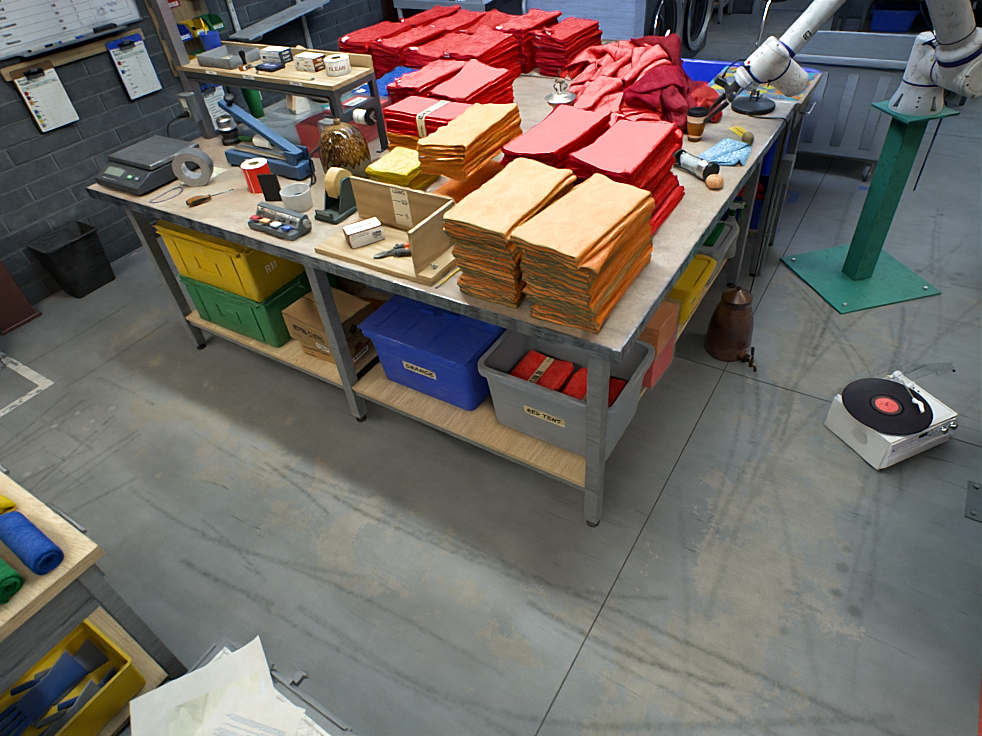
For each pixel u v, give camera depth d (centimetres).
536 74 333.1
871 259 314.9
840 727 170.9
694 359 288.5
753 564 209.2
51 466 271.6
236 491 252.1
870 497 225.0
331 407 284.8
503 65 320.2
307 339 266.3
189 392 301.3
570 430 215.2
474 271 173.9
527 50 329.8
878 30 641.6
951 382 264.0
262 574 222.2
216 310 294.5
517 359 241.0
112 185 259.9
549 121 213.9
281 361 285.1
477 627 200.9
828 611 195.2
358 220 219.2
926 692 175.6
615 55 275.0
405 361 244.8
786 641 189.4
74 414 296.2
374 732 179.9
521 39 323.6
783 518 221.5
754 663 185.4
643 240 178.2
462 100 262.0
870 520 218.0
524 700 183.0
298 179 253.1
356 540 229.7
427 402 250.0
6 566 133.1
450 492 242.6
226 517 242.7
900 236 351.4
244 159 264.2
